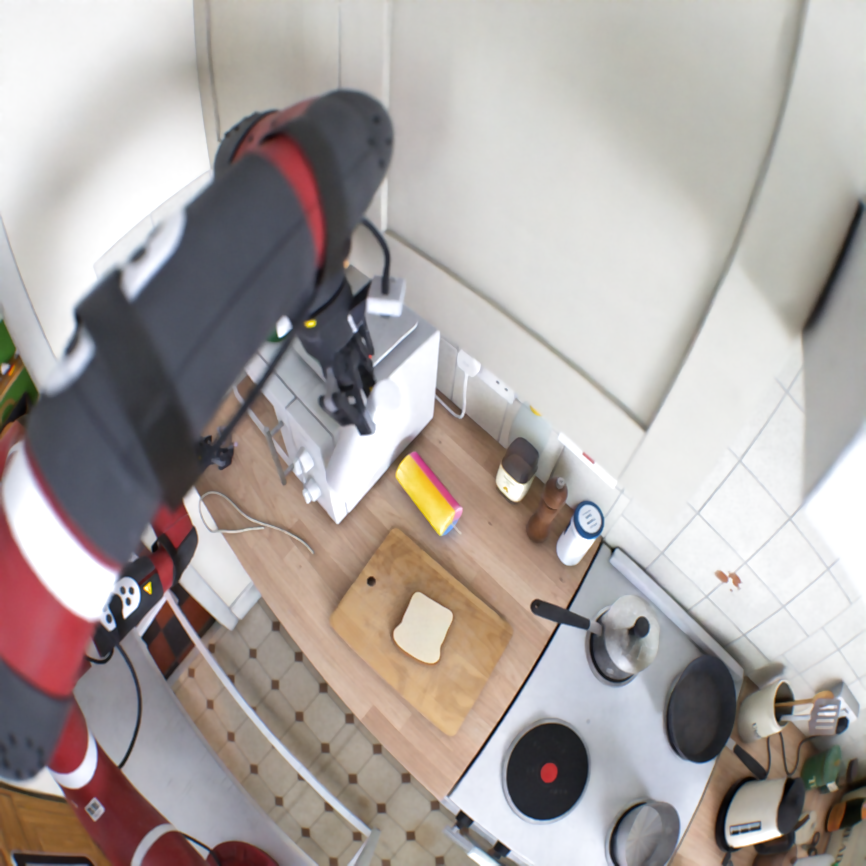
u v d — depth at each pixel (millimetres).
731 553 688
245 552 876
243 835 557
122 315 143
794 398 456
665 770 692
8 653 84
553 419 438
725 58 149
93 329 133
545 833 640
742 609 720
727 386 272
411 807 1357
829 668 541
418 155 378
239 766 1335
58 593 116
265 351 811
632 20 179
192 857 303
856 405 108
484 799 677
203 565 1300
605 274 316
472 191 363
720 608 773
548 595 893
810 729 519
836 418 127
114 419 139
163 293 156
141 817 293
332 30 330
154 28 389
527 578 909
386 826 1307
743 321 236
